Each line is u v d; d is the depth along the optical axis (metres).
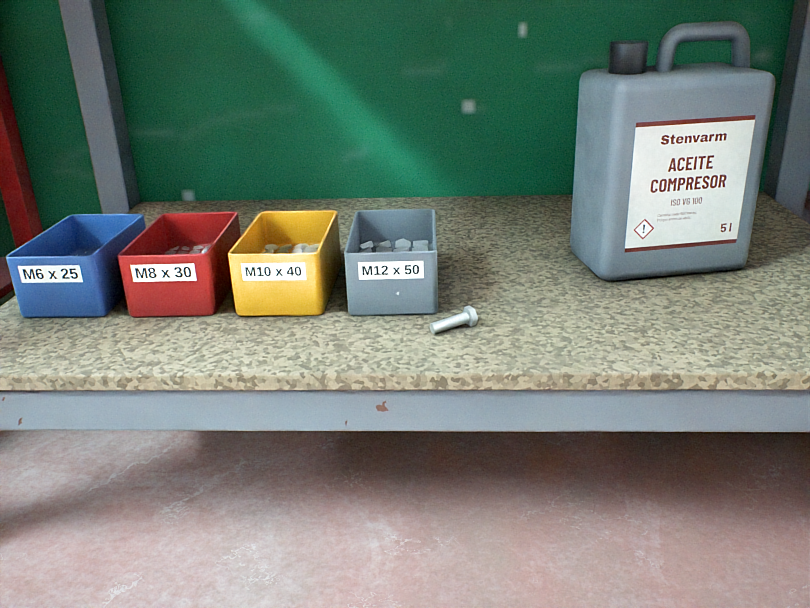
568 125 1.243
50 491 0.930
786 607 0.726
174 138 1.287
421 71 1.220
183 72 1.241
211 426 0.749
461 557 0.802
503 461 0.956
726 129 0.832
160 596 0.765
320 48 1.214
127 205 1.251
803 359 0.709
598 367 0.707
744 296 0.846
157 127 1.281
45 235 0.905
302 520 0.865
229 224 0.909
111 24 1.216
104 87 1.174
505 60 1.206
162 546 0.833
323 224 0.953
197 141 1.287
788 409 0.707
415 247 0.933
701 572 0.771
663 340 0.754
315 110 1.255
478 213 1.167
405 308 0.823
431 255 0.798
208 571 0.796
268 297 0.826
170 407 0.743
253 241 0.908
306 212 0.948
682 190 0.853
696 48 1.184
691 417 0.716
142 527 0.863
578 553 0.802
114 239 0.874
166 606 0.753
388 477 0.934
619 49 0.827
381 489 0.913
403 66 1.219
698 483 0.903
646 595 0.746
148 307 0.838
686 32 0.834
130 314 0.843
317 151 1.283
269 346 0.770
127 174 1.245
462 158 1.275
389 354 0.745
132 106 1.268
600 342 0.754
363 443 1.003
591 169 0.884
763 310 0.811
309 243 0.964
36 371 0.737
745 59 0.856
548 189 1.288
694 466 0.934
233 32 1.211
